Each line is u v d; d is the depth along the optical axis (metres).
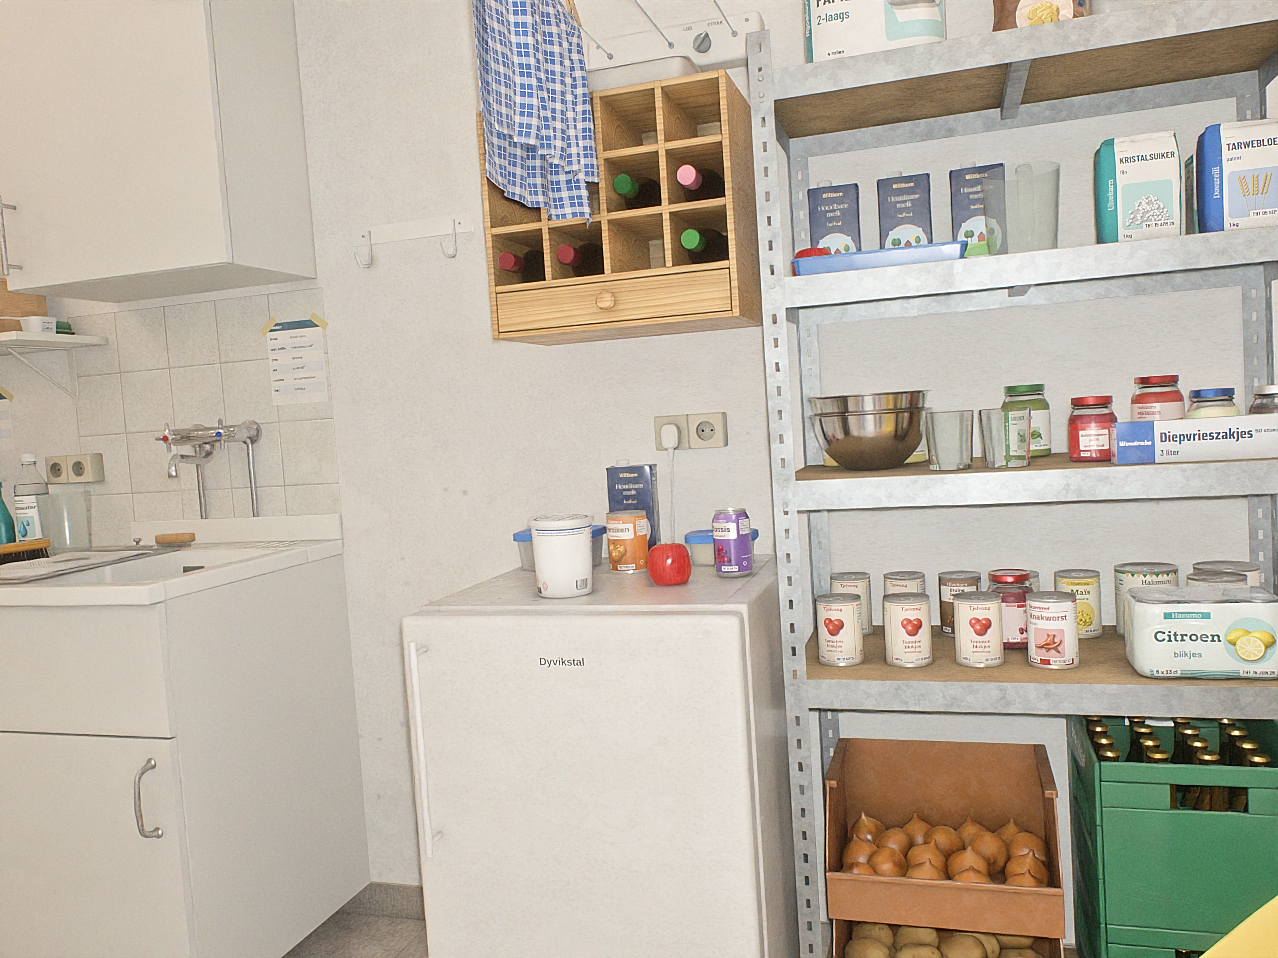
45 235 2.134
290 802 2.103
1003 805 1.832
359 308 2.262
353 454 2.297
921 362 1.908
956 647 1.641
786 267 1.970
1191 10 1.374
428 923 1.617
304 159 2.261
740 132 1.819
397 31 2.180
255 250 2.085
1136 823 1.470
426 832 1.553
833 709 1.998
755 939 1.455
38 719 1.882
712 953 1.474
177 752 1.811
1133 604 1.502
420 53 2.168
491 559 2.213
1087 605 1.744
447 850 1.595
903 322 1.912
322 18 2.233
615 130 1.861
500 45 1.447
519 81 1.500
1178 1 1.377
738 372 2.015
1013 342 1.857
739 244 1.762
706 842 1.463
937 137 1.854
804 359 1.960
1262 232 1.369
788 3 1.929
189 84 1.996
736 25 1.901
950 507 1.913
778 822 1.649
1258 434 1.420
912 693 1.559
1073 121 1.798
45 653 1.864
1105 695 1.475
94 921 1.880
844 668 1.655
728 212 1.725
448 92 2.156
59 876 1.898
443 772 1.586
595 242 2.017
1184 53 1.581
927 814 1.874
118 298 2.387
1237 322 1.745
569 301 1.824
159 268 2.053
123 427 2.488
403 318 2.231
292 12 2.243
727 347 2.018
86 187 2.092
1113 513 1.829
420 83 2.174
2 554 2.343
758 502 2.024
